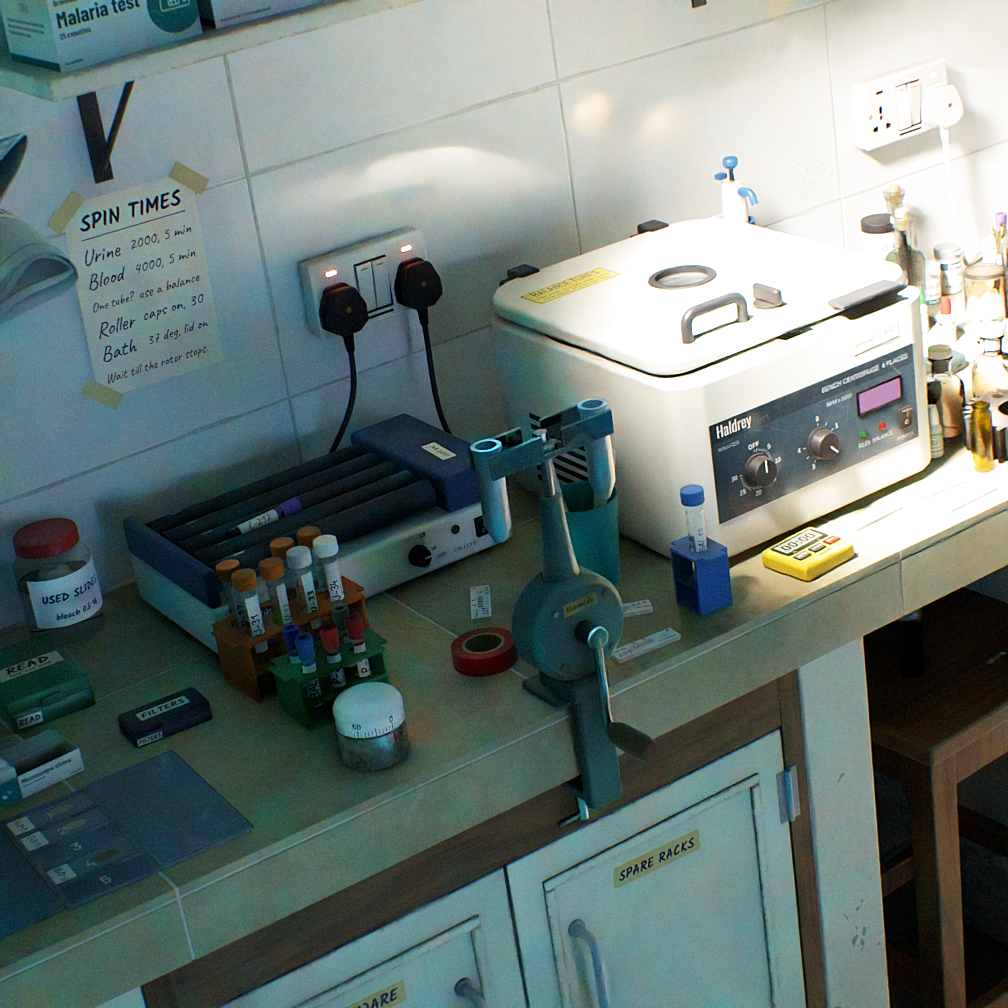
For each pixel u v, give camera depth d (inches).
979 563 87.56
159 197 88.08
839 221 109.13
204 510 88.64
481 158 96.25
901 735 93.22
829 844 90.15
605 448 74.74
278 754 77.13
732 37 102.17
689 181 103.11
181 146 88.05
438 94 94.11
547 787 77.88
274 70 89.42
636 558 87.35
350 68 91.36
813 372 84.93
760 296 85.72
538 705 77.72
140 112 86.63
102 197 86.69
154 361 90.01
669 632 80.88
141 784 76.02
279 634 80.47
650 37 99.53
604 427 74.16
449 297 97.35
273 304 92.44
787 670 83.05
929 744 92.16
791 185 106.72
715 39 101.64
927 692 96.08
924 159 111.25
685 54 100.91
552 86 97.29
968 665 97.69
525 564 88.29
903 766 95.17
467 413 99.65
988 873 115.56
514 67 95.89
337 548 81.55
